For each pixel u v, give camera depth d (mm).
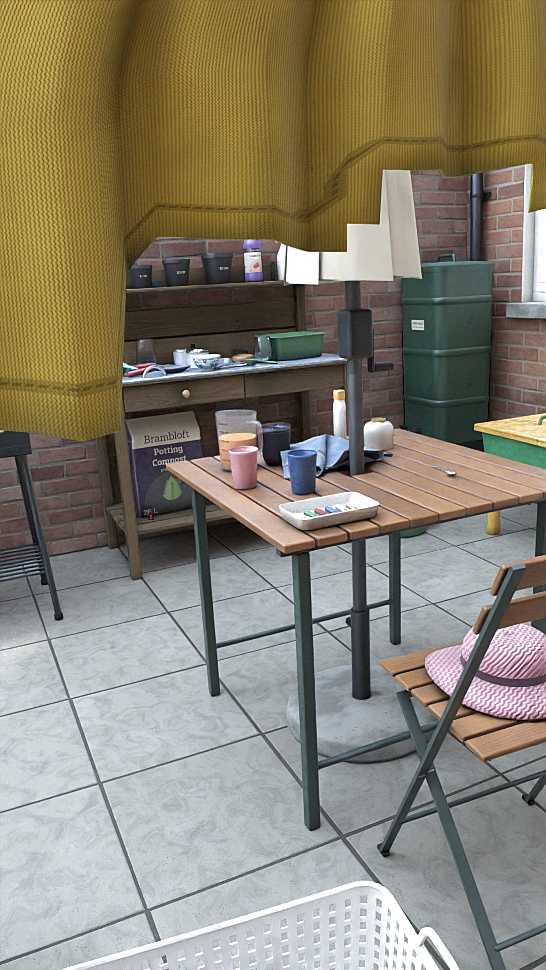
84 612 2898
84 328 313
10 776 1920
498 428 3275
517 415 3966
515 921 1401
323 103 365
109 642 2641
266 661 2450
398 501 1636
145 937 1412
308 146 372
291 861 1589
